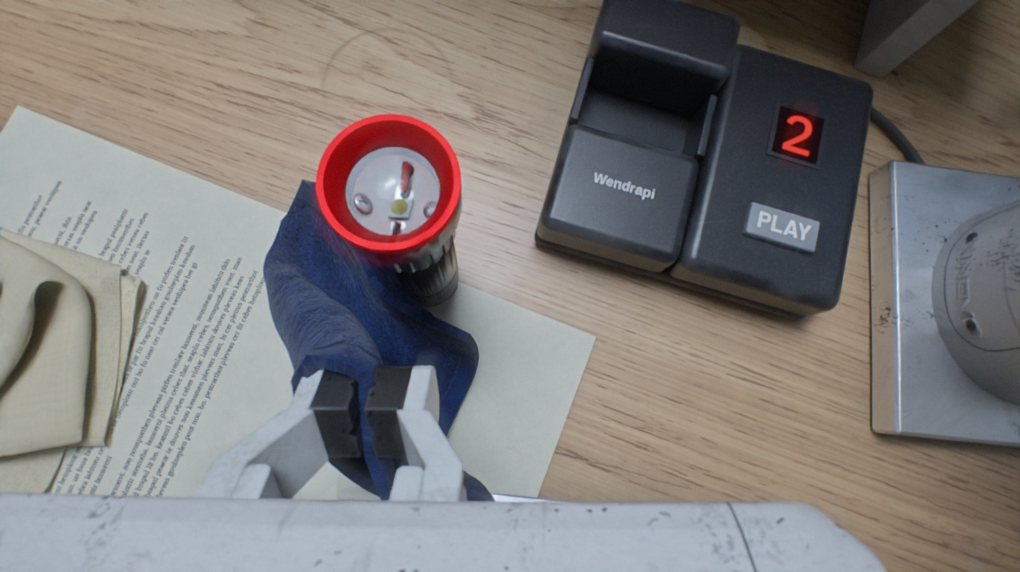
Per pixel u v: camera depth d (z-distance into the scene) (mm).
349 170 158
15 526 106
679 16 246
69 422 235
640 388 266
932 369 254
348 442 147
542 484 256
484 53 294
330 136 282
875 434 267
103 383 250
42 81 280
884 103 299
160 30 288
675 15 246
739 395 267
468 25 296
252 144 279
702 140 251
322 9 294
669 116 281
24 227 266
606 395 264
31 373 239
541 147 285
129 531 104
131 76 283
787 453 263
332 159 152
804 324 275
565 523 103
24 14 287
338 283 259
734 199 247
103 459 248
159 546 102
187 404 254
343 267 257
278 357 260
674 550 98
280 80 286
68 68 282
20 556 101
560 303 271
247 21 291
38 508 109
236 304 264
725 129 253
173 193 272
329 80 287
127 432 251
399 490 119
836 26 306
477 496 217
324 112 284
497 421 259
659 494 257
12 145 273
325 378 149
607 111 280
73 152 273
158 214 270
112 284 253
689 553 97
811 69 260
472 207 278
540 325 268
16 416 233
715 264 241
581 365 266
